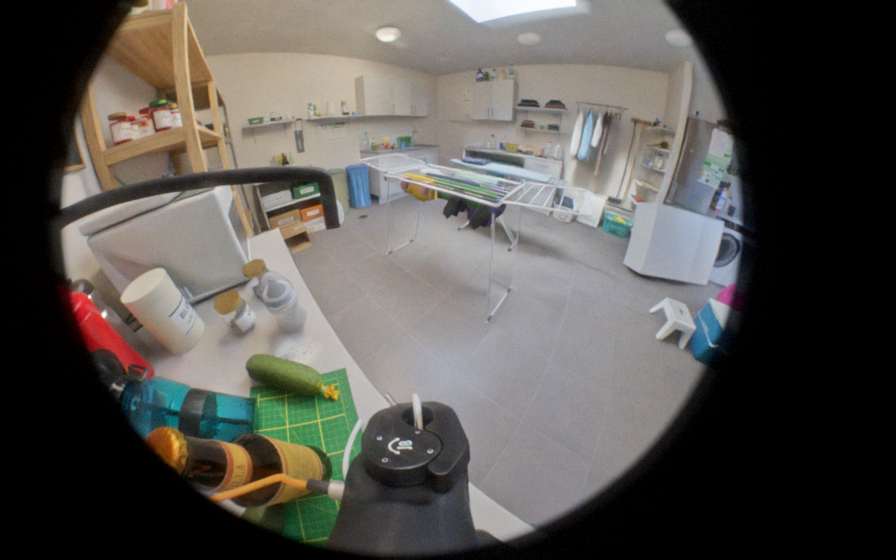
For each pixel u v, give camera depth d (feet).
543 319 3.807
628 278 4.240
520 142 10.281
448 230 8.055
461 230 8.009
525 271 5.448
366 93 8.791
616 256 5.342
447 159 14.896
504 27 4.880
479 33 5.661
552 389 2.339
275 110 6.888
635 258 4.290
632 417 1.252
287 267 1.659
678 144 3.272
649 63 3.366
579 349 2.873
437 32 5.923
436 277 5.571
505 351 3.288
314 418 0.608
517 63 8.217
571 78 6.773
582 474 0.914
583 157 6.793
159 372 0.543
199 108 4.122
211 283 1.173
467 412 2.335
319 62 7.455
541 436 1.682
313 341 1.013
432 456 0.184
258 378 0.667
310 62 7.189
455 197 3.648
